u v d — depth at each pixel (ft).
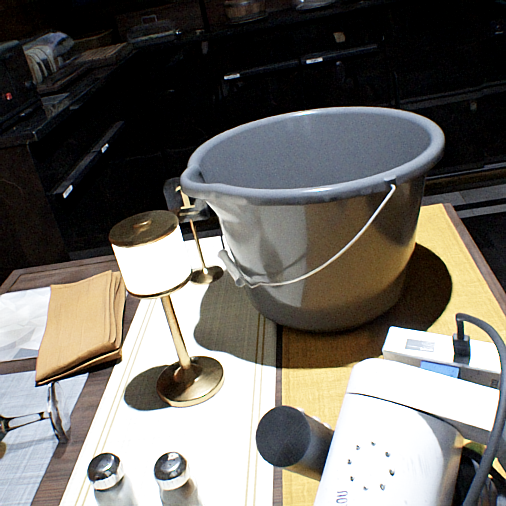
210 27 9.213
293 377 2.543
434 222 3.513
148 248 2.200
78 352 2.865
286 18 8.408
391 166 2.994
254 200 2.267
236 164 3.066
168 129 9.380
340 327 2.664
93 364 2.860
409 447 1.019
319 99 9.017
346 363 2.554
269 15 9.048
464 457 1.214
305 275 2.378
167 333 3.040
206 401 2.521
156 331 3.075
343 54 8.599
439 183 9.688
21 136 5.075
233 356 2.759
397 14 8.399
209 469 2.187
